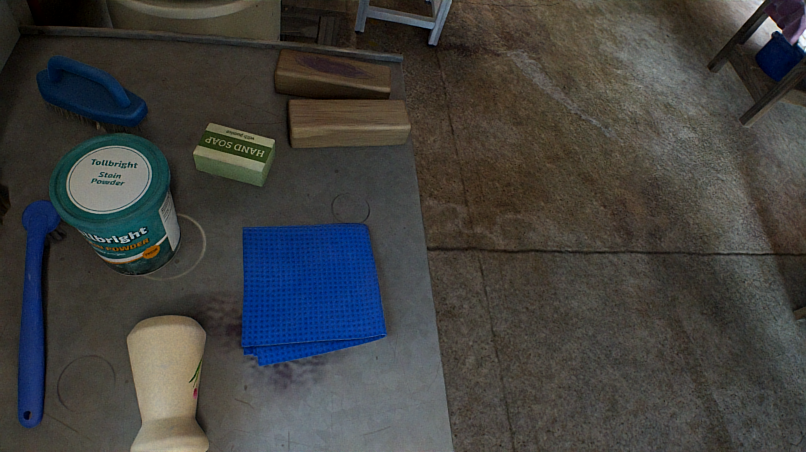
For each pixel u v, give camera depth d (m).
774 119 2.623
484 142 1.940
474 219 1.724
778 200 2.219
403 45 2.150
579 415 1.423
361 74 0.681
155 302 0.496
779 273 1.951
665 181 2.074
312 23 1.303
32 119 0.575
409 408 0.498
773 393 1.617
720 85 2.652
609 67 2.444
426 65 2.112
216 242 0.547
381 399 0.497
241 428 0.452
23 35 0.643
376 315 0.525
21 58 0.621
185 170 0.587
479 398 1.386
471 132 1.954
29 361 0.418
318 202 0.606
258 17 0.804
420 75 2.068
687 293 1.768
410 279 0.578
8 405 0.409
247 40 0.715
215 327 0.497
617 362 1.547
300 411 0.473
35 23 0.699
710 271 1.856
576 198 1.892
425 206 1.706
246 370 0.482
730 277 1.866
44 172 0.541
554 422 1.395
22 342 0.423
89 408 0.428
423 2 2.366
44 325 0.455
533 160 1.949
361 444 0.469
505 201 1.801
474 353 1.456
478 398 1.385
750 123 2.464
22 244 0.491
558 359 1.507
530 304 1.590
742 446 1.478
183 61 0.681
